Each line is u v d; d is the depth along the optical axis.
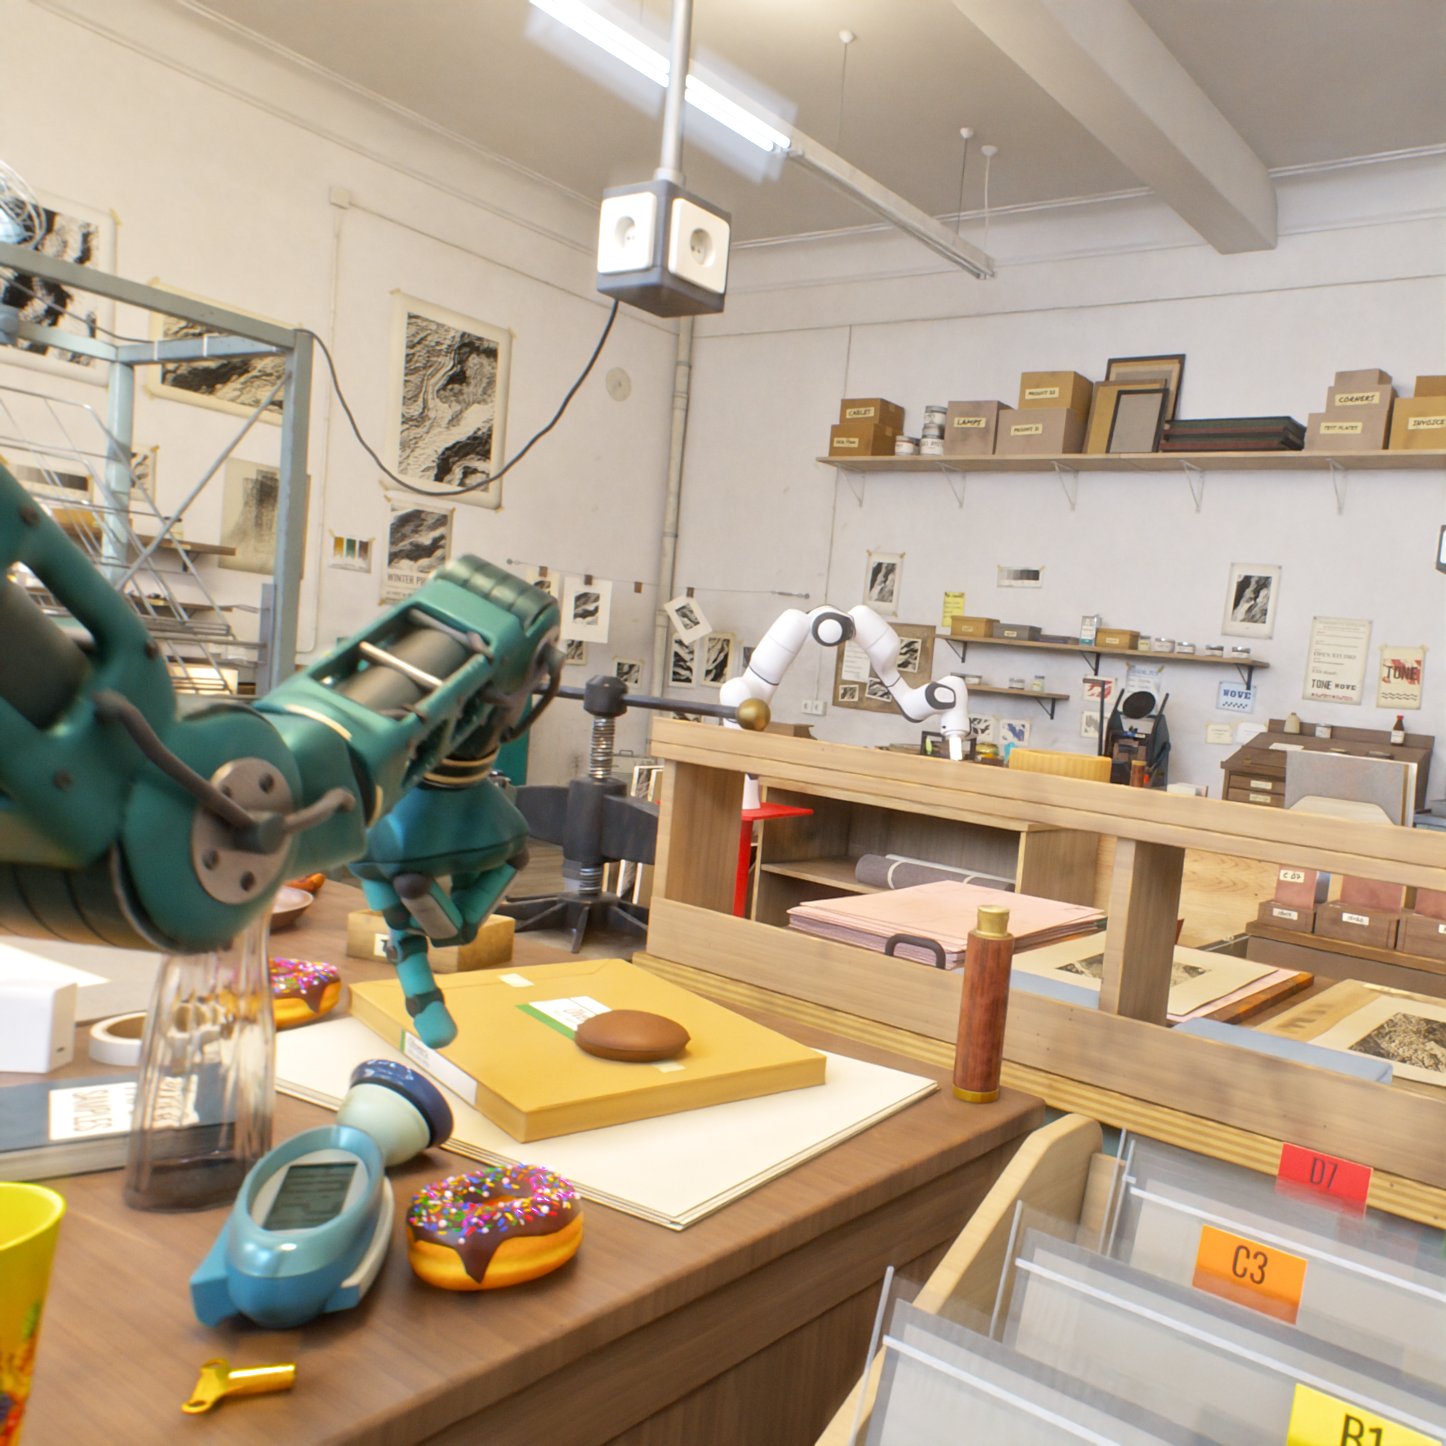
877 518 7.758
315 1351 0.671
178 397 6.054
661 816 1.580
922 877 3.757
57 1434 0.596
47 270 1.649
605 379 8.119
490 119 6.595
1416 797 5.807
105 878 0.411
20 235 2.143
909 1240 1.036
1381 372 5.887
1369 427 5.837
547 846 7.647
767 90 5.891
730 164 6.815
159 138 5.896
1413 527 6.026
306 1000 1.169
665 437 8.597
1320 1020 1.555
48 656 0.385
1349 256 6.196
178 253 6.000
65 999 1.029
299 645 6.663
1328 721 6.243
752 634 8.316
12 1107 0.889
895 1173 0.985
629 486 8.384
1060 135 6.031
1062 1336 0.726
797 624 3.697
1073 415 6.751
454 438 7.269
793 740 1.446
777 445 8.199
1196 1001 1.548
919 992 1.355
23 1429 0.598
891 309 7.702
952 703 3.853
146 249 5.892
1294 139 5.833
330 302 6.601
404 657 0.614
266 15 5.788
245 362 6.285
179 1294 0.716
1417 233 6.024
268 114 6.266
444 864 0.714
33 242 2.147
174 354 2.096
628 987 1.301
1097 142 6.066
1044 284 7.122
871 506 7.784
